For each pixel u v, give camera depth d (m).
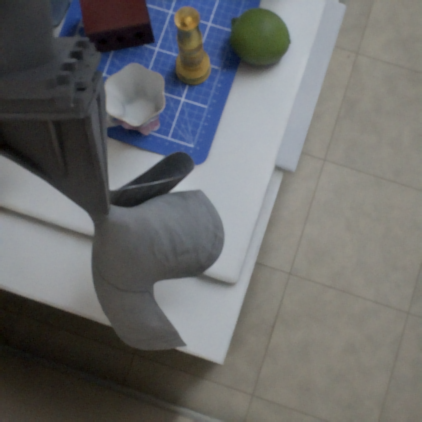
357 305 1.683
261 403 1.641
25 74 0.359
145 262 0.547
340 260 1.706
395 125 1.774
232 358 1.663
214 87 0.810
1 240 0.800
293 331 1.673
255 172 0.791
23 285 0.789
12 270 0.793
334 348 1.664
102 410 1.241
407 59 1.810
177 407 1.587
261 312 1.684
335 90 1.796
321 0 0.833
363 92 1.793
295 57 0.819
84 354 1.670
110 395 1.490
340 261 1.706
